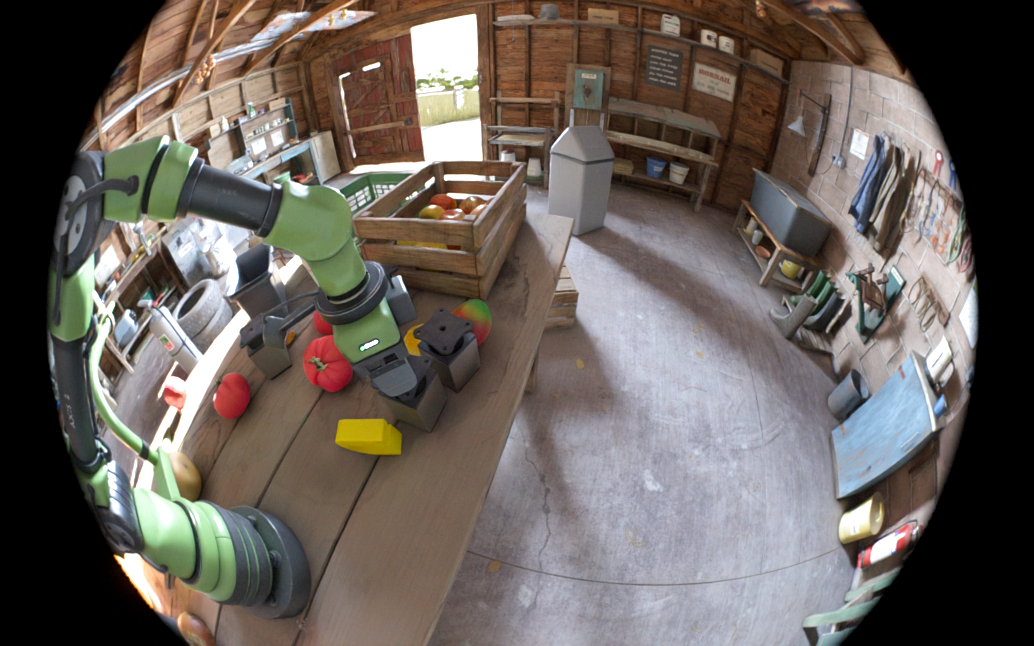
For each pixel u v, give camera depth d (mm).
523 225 790
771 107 1765
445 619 592
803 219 1337
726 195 2789
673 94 2243
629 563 731
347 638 148
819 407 1023
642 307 1666
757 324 1537
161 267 1685
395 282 259
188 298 1383
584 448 1090
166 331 868
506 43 2357
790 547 549
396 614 193
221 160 2155
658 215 2599
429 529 284
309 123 3437
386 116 3417
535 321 533
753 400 1155
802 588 337
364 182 857
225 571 94
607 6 1687
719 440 1039
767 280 1775
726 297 1731
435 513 300
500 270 643
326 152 3622
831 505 584
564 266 1531
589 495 947
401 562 248
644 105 2316
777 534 630
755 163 2338
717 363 1346
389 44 2557
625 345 1466
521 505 933
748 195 2646
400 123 3372
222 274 2105
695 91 2108
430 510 303
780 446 939
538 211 2565
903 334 492
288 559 188
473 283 544
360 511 290
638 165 3001
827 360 1248
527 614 619
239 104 2005
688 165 2755
